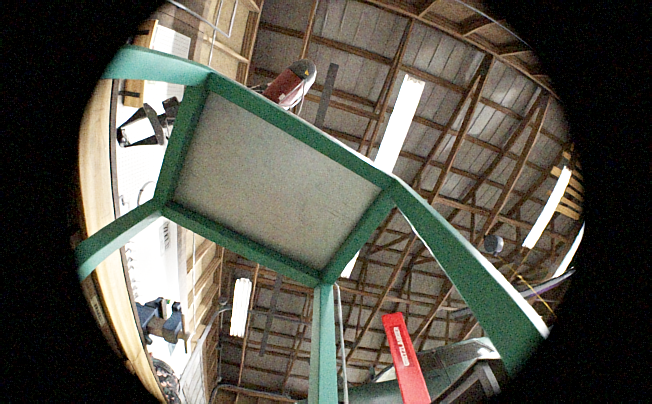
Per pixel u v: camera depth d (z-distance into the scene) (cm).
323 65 317.8
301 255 56.3
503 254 555.5
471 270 20.0
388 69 313.3
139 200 129.6
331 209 51.3
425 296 607.0
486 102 321.5
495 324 15.5
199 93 38.6
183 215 48.3
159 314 81.1
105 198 43.3
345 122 370.4
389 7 240.7
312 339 42.7
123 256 52.8
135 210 41.1
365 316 600.9
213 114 43.2
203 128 44.3
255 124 44.1
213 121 43.8
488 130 354.0
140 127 120.5
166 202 47.7
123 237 36.1
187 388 295.4
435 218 28.5
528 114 318.3
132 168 123.0
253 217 52.1
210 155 46.4
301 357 594.0
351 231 53.6
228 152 46.2
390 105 347.0
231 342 575.0
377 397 271.5
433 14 238.0
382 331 604.8
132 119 67.2
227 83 38.1
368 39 290.3
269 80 337.0
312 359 38.5
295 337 574.3
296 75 80.2
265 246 55.2
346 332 600.4
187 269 254.0
